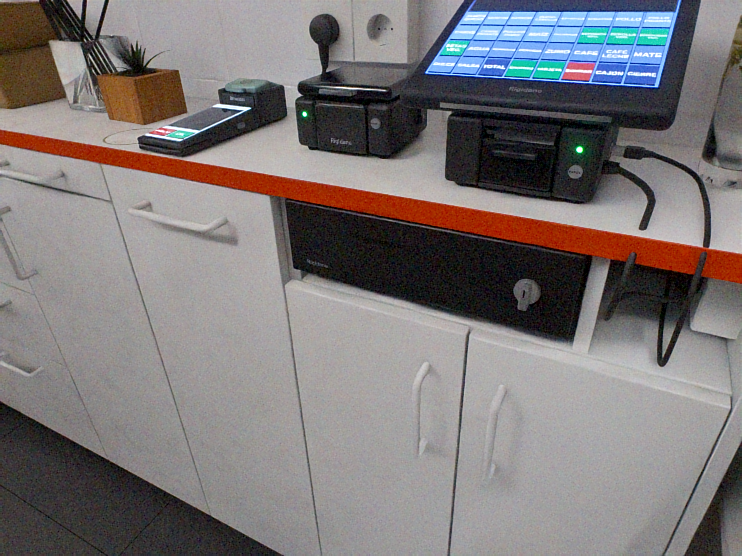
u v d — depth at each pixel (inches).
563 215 18.14
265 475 36.39
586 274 21.90
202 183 25.07
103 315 36.40
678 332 16.84
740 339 19.07
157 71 32.36
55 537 47.35
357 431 28.75
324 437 30.59
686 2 18.95
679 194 19.42
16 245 37.58
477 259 19.77
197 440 38.85
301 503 35.86
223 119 27.37
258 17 32.01
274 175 22.57
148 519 48.63
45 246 35.58
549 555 26.09
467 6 22.38
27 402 53.46
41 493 51.46
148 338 34.92
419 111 25.46
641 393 19.22
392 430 27.25
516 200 19.41
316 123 24.40
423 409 25.32
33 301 40.83
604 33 18.69
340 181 21.74
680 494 20.56
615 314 22.64
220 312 29.51
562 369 20.37
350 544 35.35
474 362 22.34
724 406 17.96
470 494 26.73
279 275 25.61
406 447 27.37
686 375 19.20
